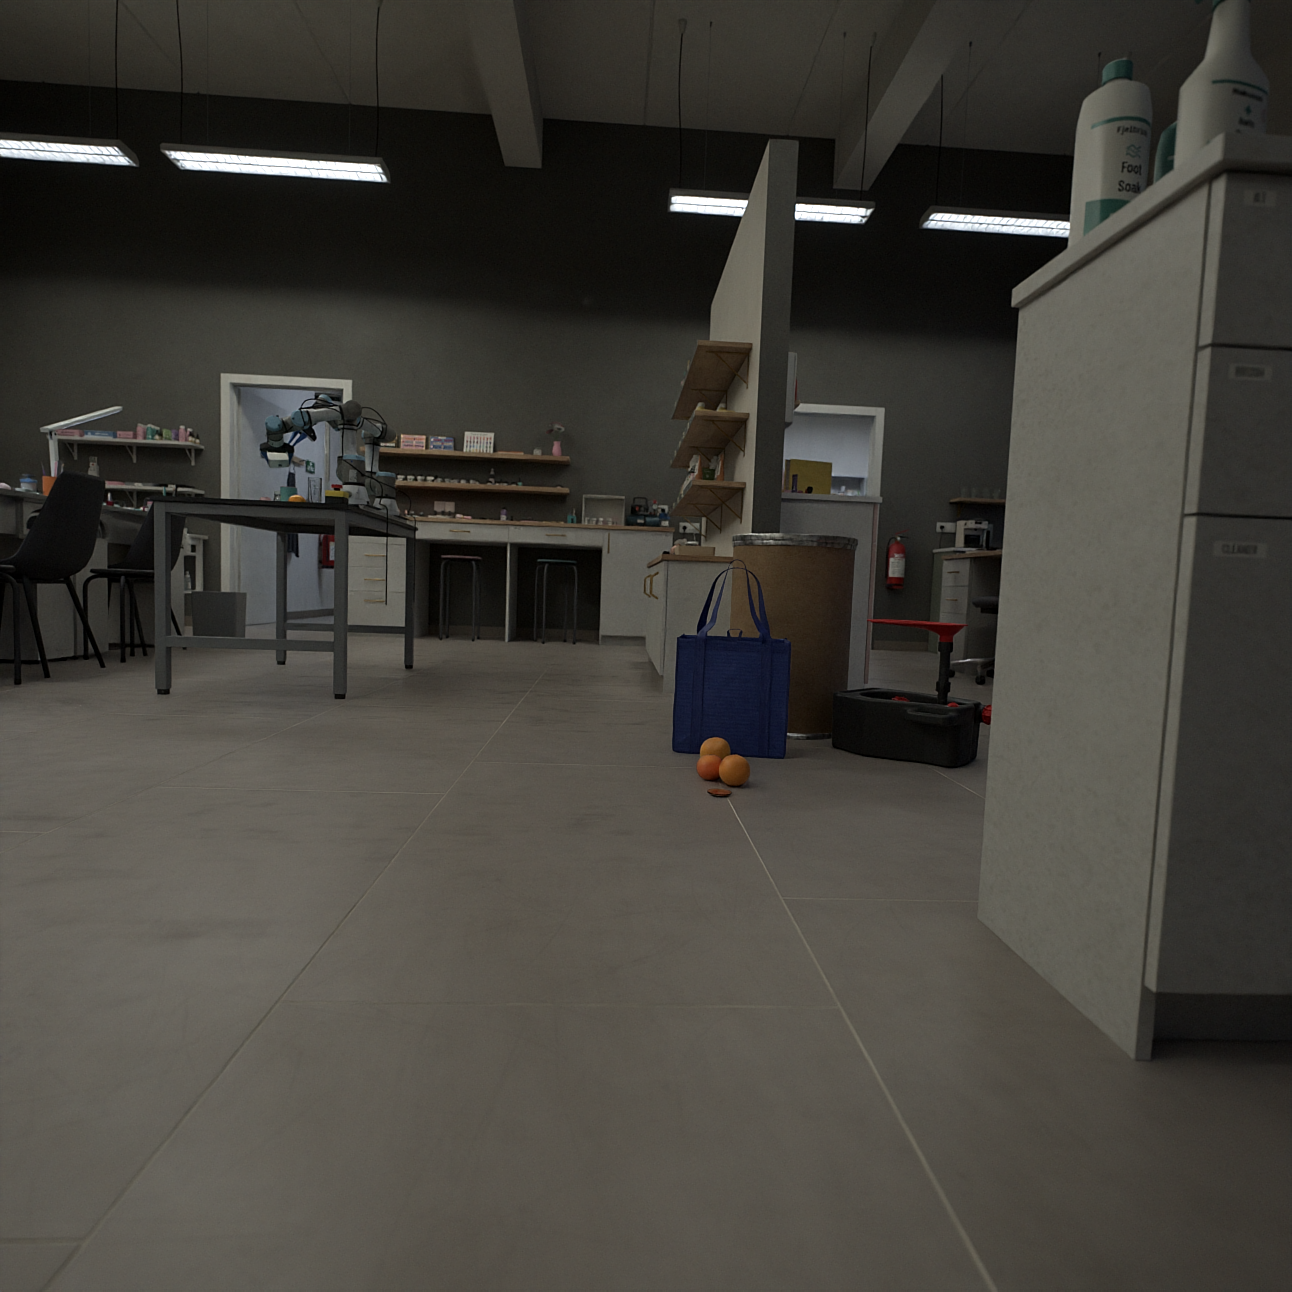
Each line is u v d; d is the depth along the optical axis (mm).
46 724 2416
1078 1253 593
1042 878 1038
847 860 1455
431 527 6412
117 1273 545
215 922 1097
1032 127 6664
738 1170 665
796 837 1581
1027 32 5556
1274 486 790
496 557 7048
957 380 7151
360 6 5554
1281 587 798
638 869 1367
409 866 1339
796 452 10824
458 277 6857
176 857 1339
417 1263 562
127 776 1849
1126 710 881
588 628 7137
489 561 7048
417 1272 555
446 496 6987
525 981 967
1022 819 1092
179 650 4806
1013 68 5937
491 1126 707
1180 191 812
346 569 3115
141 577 4213
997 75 6022
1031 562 1092
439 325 6878
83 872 1258
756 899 1254
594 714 3004
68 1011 864
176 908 1137
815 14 5462
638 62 6032
